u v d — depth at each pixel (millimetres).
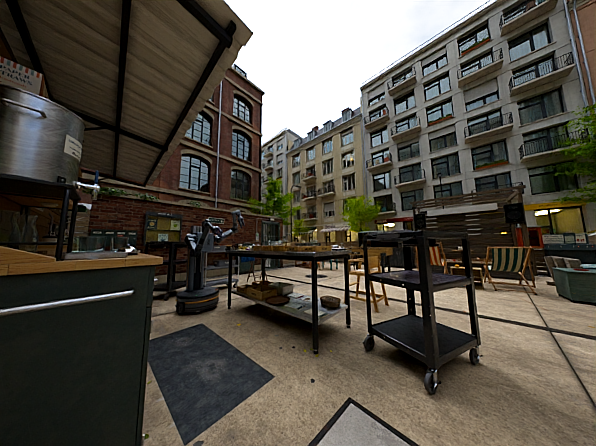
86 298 543
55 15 951
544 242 5059
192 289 2712
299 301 2178
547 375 1260
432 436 869
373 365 1384
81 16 950
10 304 487
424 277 1200
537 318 2211
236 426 928
